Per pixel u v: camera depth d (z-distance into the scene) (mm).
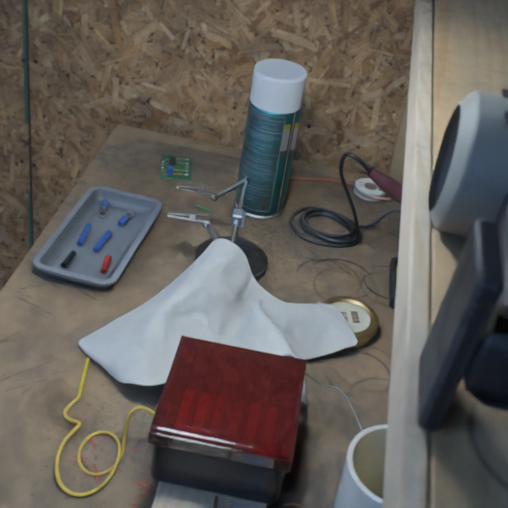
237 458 648
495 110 427
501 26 771
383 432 659
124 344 793
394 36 1087
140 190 1061
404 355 388
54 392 769
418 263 446
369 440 659
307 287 944
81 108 1229
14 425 732
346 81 1133
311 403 800
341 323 860
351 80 1131
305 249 1003
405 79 1117
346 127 1171
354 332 863
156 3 1119
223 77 1162
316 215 1063
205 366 744
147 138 1170
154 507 660
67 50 1180
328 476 732
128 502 684
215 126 1207
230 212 1047
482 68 683
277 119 962
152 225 1003
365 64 1115
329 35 1102
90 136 1253
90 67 1189
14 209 1355
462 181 422
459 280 335
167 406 674
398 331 430
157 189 1068
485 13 795
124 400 772
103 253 941
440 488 327
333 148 1193
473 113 428
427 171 529
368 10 1074
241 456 646
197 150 1161
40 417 743
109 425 746
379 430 657
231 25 1118
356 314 887
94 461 712
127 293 895
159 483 680
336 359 854
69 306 867
